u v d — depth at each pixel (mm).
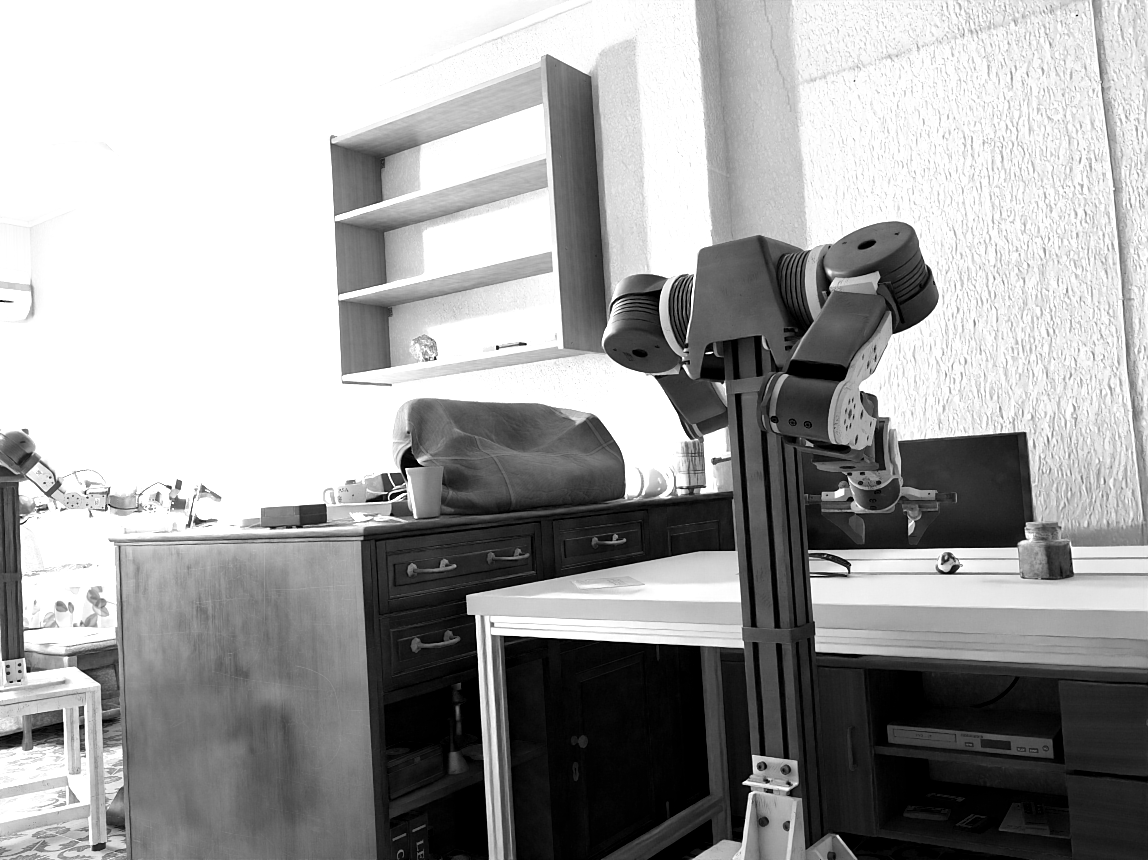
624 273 3095
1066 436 2476
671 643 1516
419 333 3767
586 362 3321
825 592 1478
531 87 3288
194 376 4596
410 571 1797
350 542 1730
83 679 2981
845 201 2811
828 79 2843
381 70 3827
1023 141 2540
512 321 3506
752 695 1143
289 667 1821
